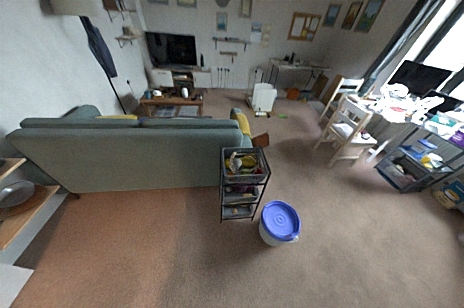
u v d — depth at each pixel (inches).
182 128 41.77
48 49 51.10
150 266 42.74
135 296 38.10
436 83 65.19
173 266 43.16
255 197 43.15
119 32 90.81
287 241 42.46
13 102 41.85
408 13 81.78
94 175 45.28
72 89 59.58
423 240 54.55
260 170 38.14
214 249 47.10
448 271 47.92
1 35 39.73
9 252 40.01
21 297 36.40
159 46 113.88
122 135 37.83
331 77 135.44
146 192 59.55
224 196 45.69
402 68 76.73
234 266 44.33
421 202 66.94
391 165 78.41
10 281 35.24
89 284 39.02
